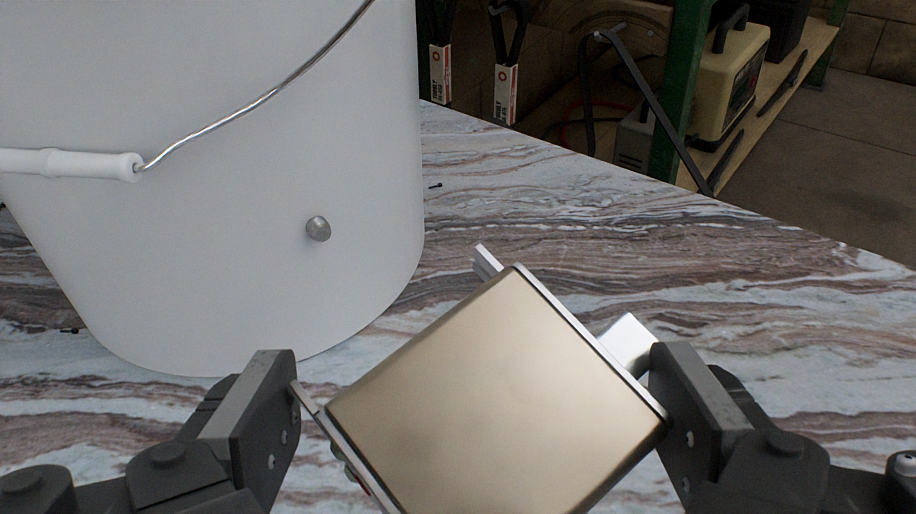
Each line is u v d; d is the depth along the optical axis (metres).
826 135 2.187
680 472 0.126
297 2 0.308
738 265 0.502
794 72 2.019
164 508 0.092
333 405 0.127
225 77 0.309
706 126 1.713
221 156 0.333
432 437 0.124
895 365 0.430
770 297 0.477
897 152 2.101
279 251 0.384
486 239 0.536
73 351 0.468
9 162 0.314
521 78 1.863
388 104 0.391
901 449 0.386
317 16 0.319
